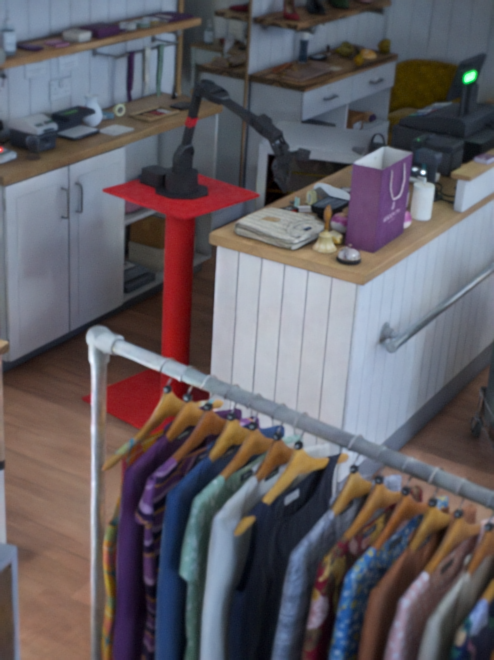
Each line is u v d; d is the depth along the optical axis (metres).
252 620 2.527
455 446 4.813
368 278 3.977
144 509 2.520
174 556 2.529
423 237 4.316
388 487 2.554
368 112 7.710
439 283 4.644
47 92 5.392
